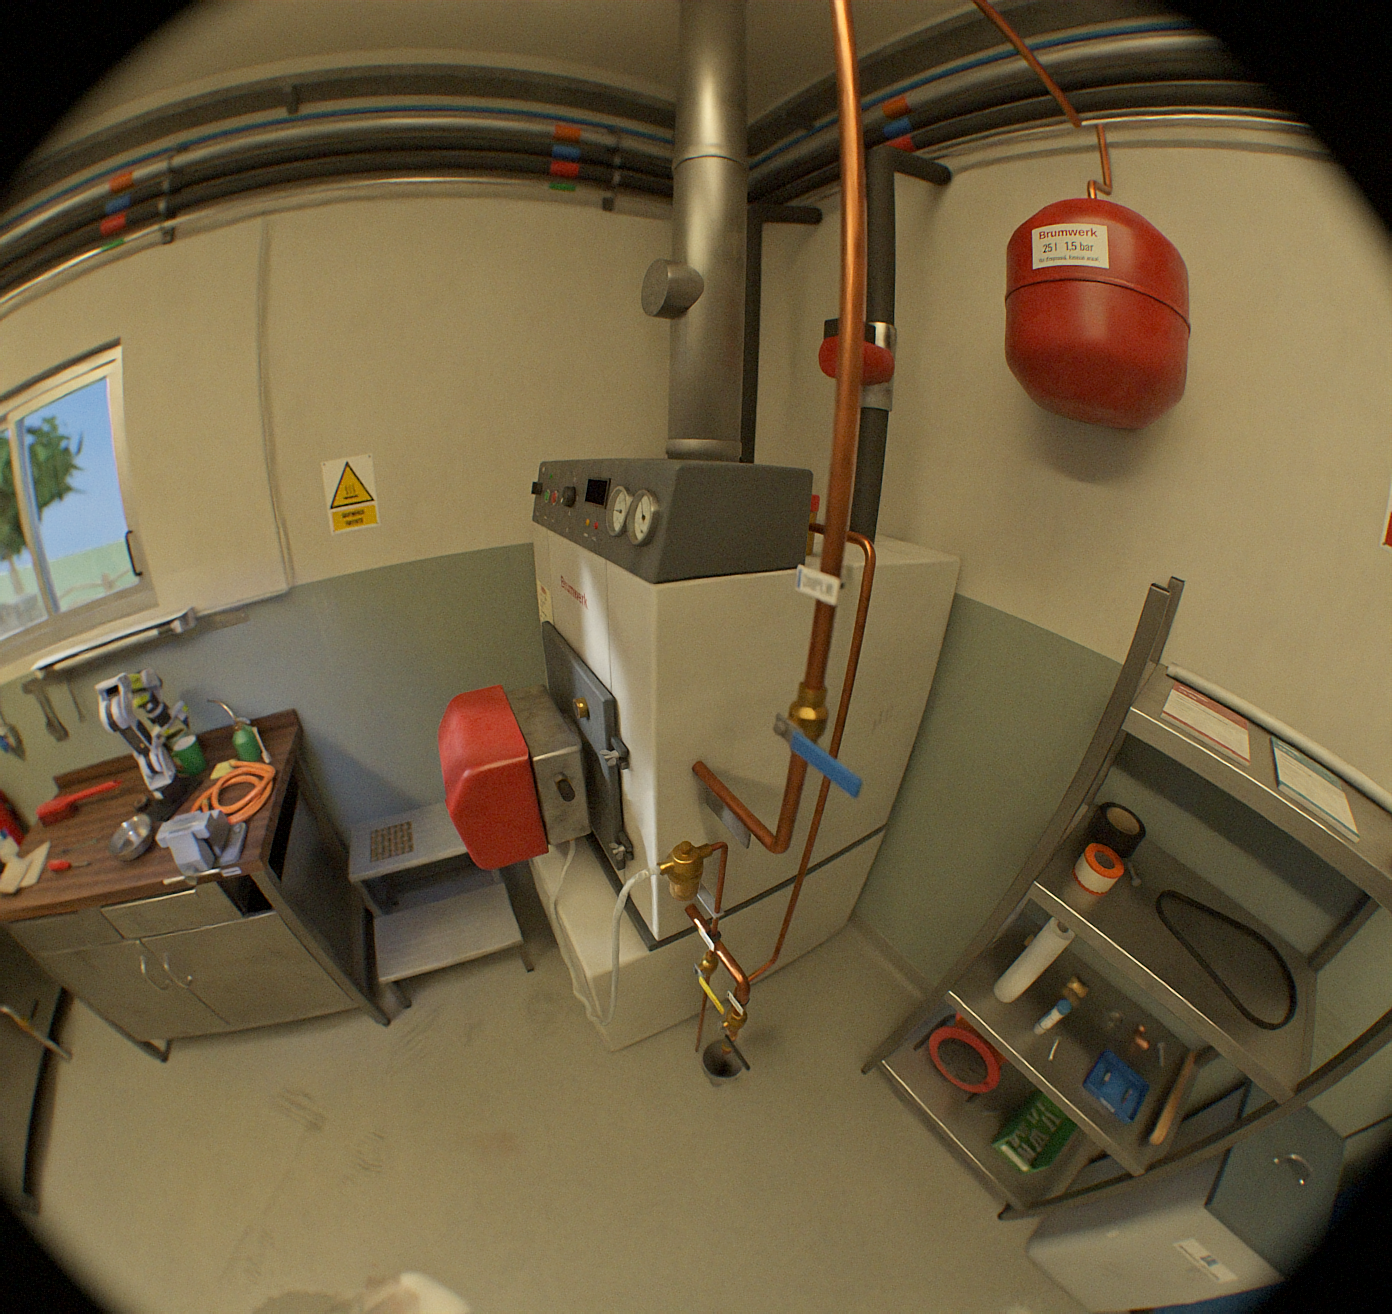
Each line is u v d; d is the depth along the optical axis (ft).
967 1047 2.774
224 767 3.141
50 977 1.889
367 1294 1.284
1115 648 2.283
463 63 1.591
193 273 1.614
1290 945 1.077
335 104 1.341
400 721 4.575
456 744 2.851
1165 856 1.980
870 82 1.709
